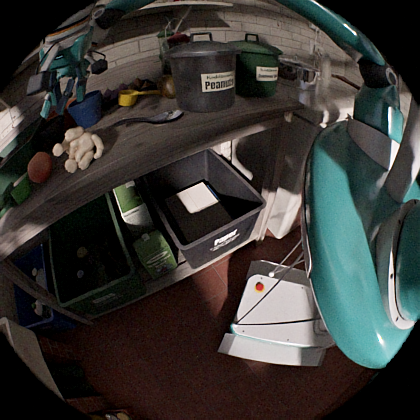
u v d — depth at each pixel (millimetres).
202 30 682
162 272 1003
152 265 909
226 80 438
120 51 598
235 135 572
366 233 173
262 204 911
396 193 191
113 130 490
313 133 668
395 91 163
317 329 677
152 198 966
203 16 608
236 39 790
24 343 352
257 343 758
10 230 305
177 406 640
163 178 1171
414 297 72
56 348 605
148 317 1002
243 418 559
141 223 994
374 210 190
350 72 1238
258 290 853
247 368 794
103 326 947
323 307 182
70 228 1010
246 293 858
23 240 382
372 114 227
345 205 204
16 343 295
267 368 778
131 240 1171
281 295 835
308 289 834
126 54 626
